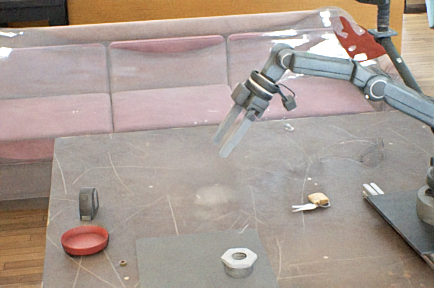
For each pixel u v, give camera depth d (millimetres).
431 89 5448
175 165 2299
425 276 1743
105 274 1785
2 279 3440
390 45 2115
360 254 1832
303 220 1984
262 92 1729
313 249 1858
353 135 2462
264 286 1715
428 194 1901
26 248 3671
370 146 2383
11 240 3742
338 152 2350
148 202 2095
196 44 4317
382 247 1857
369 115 2609
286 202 2073
